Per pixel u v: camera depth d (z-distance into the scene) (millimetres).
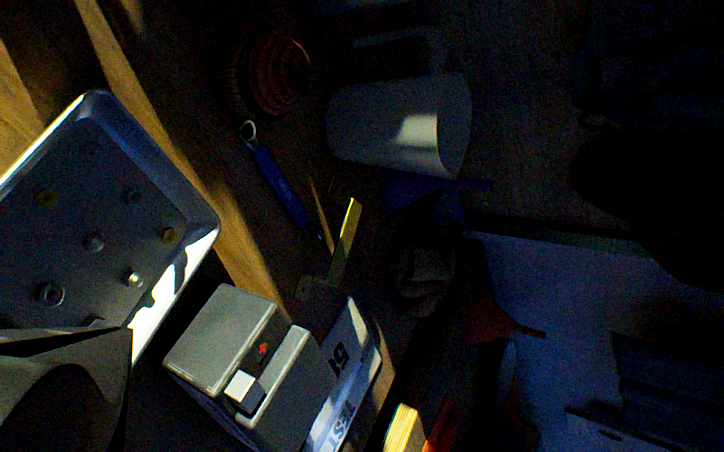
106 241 262
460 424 798
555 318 828
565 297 766
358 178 473
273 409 262
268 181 362
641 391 710
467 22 464
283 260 393
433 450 698
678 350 634
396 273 536
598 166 489
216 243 332
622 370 684
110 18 252
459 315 721
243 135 331
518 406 1075
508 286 832
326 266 446
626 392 732
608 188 497
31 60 223
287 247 395
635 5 366
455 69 513
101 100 239
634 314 706
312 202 416
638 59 396
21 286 229
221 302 299
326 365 301
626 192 482
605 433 986
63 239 243
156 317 276
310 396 291
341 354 483
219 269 337
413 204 585
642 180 442
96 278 260
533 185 578
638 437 979
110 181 260
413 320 630
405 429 622
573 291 743
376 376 560
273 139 366
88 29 243
